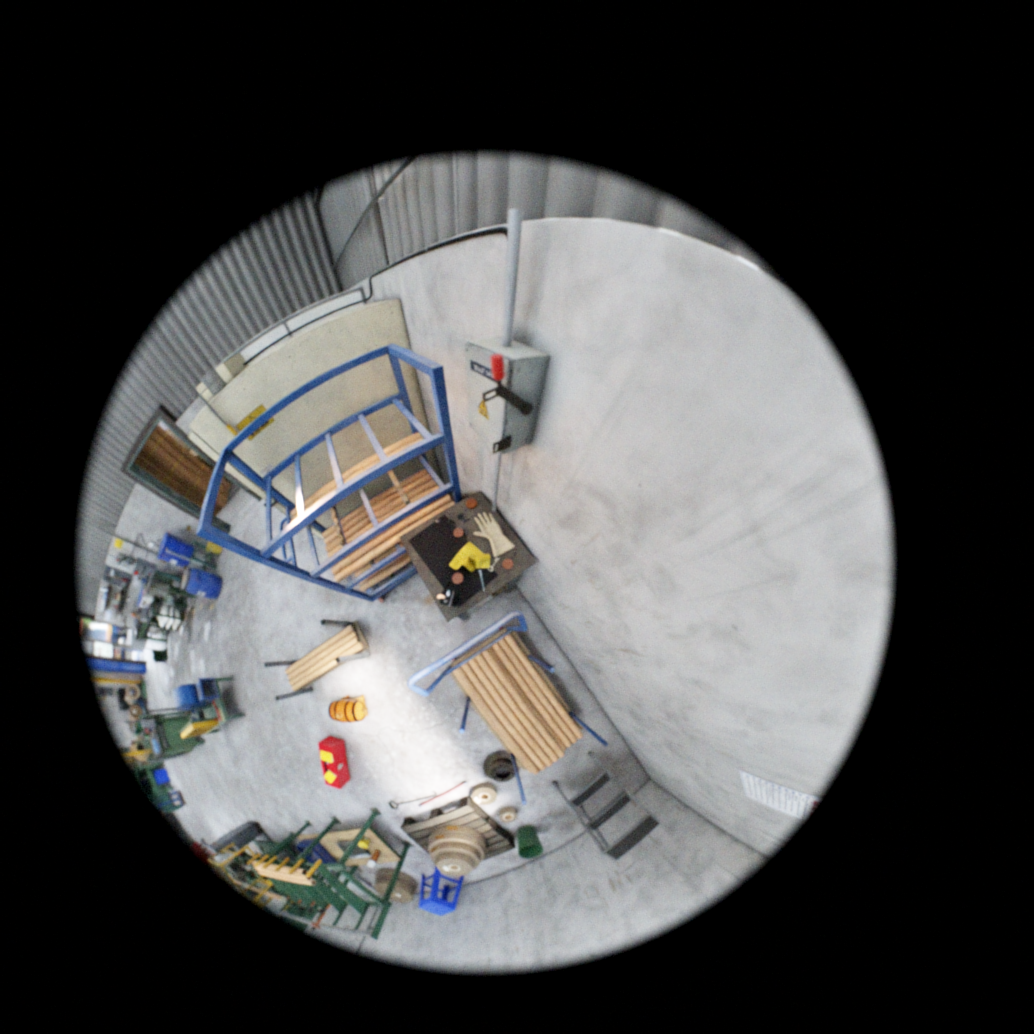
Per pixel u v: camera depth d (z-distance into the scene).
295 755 1.155
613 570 0.613
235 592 1.726
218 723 0.860
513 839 0.956
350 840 0.701
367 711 1.432
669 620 0.466
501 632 1.504
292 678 1.321
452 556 1.069
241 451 0.613
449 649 1.651
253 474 0.659
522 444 0.600
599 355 0.257
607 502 0.493
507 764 1.218
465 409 0.820
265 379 0.458
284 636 1.604
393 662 1.598
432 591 1.011
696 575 0.336
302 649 1.578
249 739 1.091
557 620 1.364
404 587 1.821
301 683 1.303
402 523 1.316
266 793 0.829
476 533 1.100
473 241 0.160
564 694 1.517
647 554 0.453
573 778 1.223
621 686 0.945
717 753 0.334
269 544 0.595
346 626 1.555
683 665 0.460
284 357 0.445
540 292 0.220
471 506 1.157
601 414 0.351
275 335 0.538
